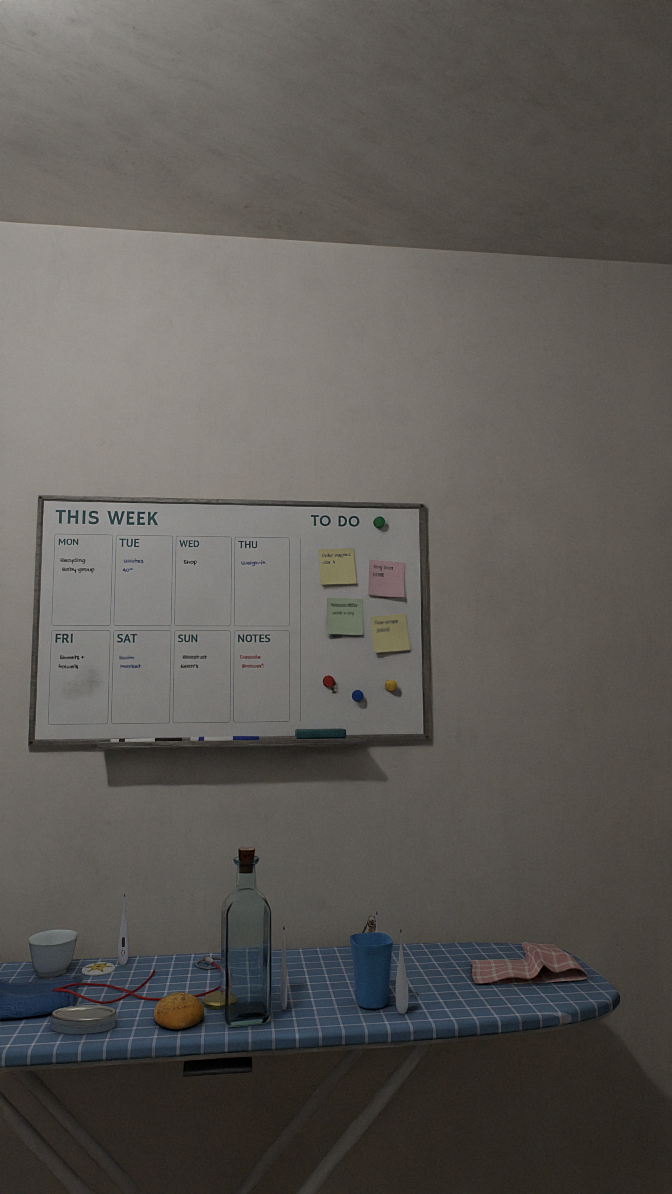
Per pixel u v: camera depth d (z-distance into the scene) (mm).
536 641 1665
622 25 1157
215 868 1529
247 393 1651
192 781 1543
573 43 1189
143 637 1554
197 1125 1470
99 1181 1438
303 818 1561
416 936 1561
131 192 1537
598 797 1641
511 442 1712
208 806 1541
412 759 1602
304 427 1658
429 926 1566
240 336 1664
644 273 1802
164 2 1113
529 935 1589
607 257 1783
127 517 1579
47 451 1585
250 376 1657
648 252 1763
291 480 1641
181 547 1585
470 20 1147
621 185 1527
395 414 1686
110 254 1651
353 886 1557
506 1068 1552
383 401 1687
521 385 1731
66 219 1624
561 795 1631
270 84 1265
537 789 1627
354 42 1184
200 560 1587
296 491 1639
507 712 1638
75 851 1501
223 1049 1104
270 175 1489
